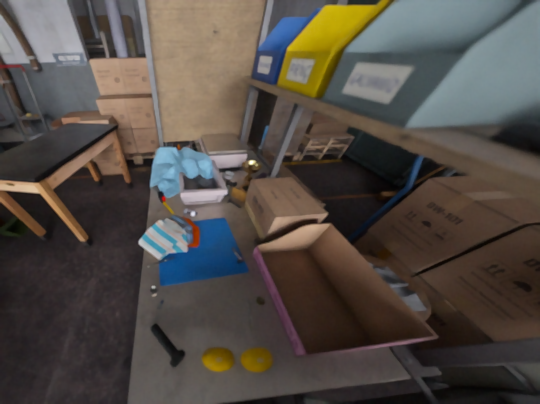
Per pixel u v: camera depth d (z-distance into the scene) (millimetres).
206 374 362
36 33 2270
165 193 806
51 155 1273
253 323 427
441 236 715
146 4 721
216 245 593
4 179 1076
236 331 416
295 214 500
